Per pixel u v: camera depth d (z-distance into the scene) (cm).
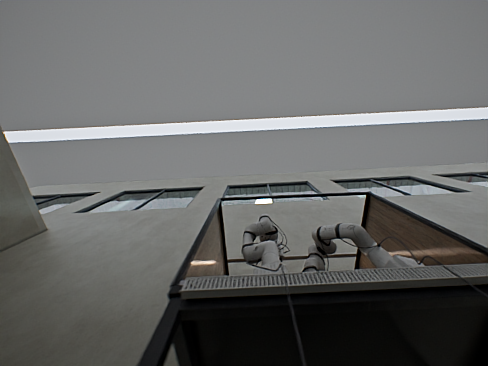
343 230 76.6
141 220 265.3
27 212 229.8
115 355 99.4
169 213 285.1
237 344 53.0
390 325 52.1
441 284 45.4
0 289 149.7
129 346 103.4
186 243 201.6
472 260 63.5
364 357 56.1
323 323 51.2
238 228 228.4
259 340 52.7
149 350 35.2
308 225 227.0
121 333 110.6
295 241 195.1
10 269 173.5
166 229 235.1
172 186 445.8
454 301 44.3
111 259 180.7
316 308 44.0
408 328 52.6
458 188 332.3
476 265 48.7
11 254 197.7
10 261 185.6
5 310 130.2
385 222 105.2
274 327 51.3
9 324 119.8
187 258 60.1
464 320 52.1
